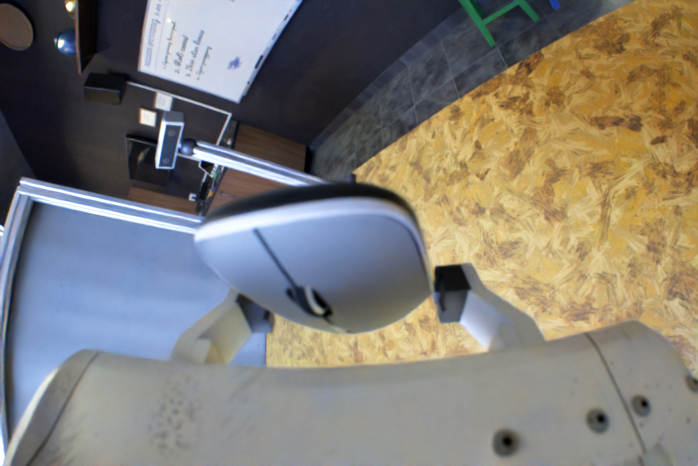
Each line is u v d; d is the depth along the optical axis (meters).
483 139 0.319
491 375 0.061
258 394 0.057
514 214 0.276
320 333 0.518
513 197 0.280
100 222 0.511
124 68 1.546
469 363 0.065
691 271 0.144
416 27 1.696
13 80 1.070
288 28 1.621
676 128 0.159
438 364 0.065
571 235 0.228
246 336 0.099
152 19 1.256
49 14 0.828
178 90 1.930
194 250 0.671
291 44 1.753
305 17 1.559
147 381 0.055
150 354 0.526
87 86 1.350
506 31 1.349
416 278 0.072
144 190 3.271
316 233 0.050
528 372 0.060
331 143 2.740
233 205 0.051
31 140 1.776
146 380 0.055
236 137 2.393
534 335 0.078
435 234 0.353
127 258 0.544
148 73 1.655
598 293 0.201
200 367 0.062
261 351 0.724
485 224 0.301
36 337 0.341
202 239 0.054
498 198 0.293
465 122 0.344
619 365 0.058
